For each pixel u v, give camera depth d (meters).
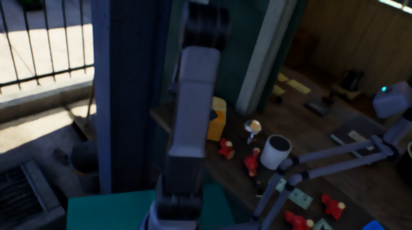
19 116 2.262
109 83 1.167
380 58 2.546
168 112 1.225
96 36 1.118
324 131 1.342
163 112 1.218
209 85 0.510
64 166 2.000
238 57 1.233
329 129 1.363
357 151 1.234
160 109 1.230
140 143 1.653
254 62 1.162
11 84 2.150
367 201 1.052
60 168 1.981
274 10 1.024
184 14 0.472
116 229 0.898
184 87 0.505
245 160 1.060
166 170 0.577
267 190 0.705
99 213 0.927
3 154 1.972
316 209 0.980
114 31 1.120
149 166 1.749
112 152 1.531
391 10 2.371
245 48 1.195
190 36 0.468
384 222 0.991
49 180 1.892
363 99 2.654
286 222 0.916
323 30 2.839
